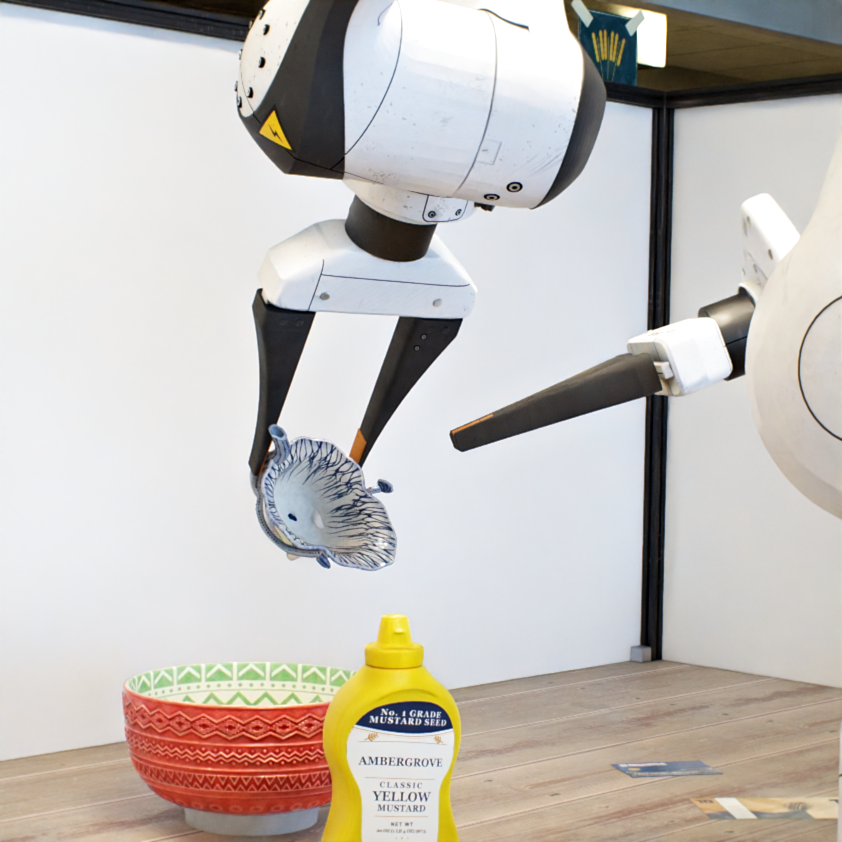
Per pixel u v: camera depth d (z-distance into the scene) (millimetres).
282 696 1606
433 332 1177
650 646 2335
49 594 1740
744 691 2137
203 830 1476
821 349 523
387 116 928
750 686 2171
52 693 1746
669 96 2305
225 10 7305
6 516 1704
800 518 2204
